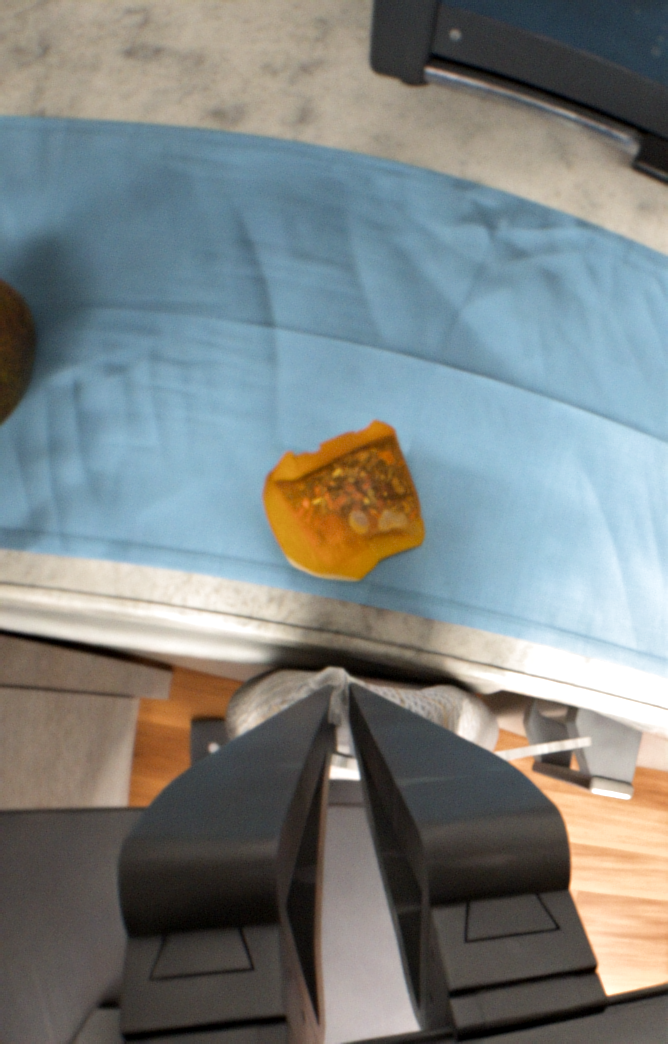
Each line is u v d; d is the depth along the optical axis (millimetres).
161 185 132
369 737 97
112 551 182
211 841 57
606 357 252
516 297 226
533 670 276
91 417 160
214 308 170
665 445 276
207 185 143
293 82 135
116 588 188
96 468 168
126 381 162
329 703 108
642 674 299
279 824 63
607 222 231
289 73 132
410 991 104
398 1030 332
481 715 348
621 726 444
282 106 140
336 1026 316
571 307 238
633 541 281
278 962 59
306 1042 71
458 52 138
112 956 253
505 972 69
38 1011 234
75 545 173
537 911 76
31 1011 232
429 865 69
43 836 225
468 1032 64
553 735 604
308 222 173
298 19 116
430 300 211
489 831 73
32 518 160
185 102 116
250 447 198
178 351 169
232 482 199
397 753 88
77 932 242
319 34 126
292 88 137
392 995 327
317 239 178
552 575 269
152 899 53
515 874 75
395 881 103
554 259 227
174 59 100
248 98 130
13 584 163
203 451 189
